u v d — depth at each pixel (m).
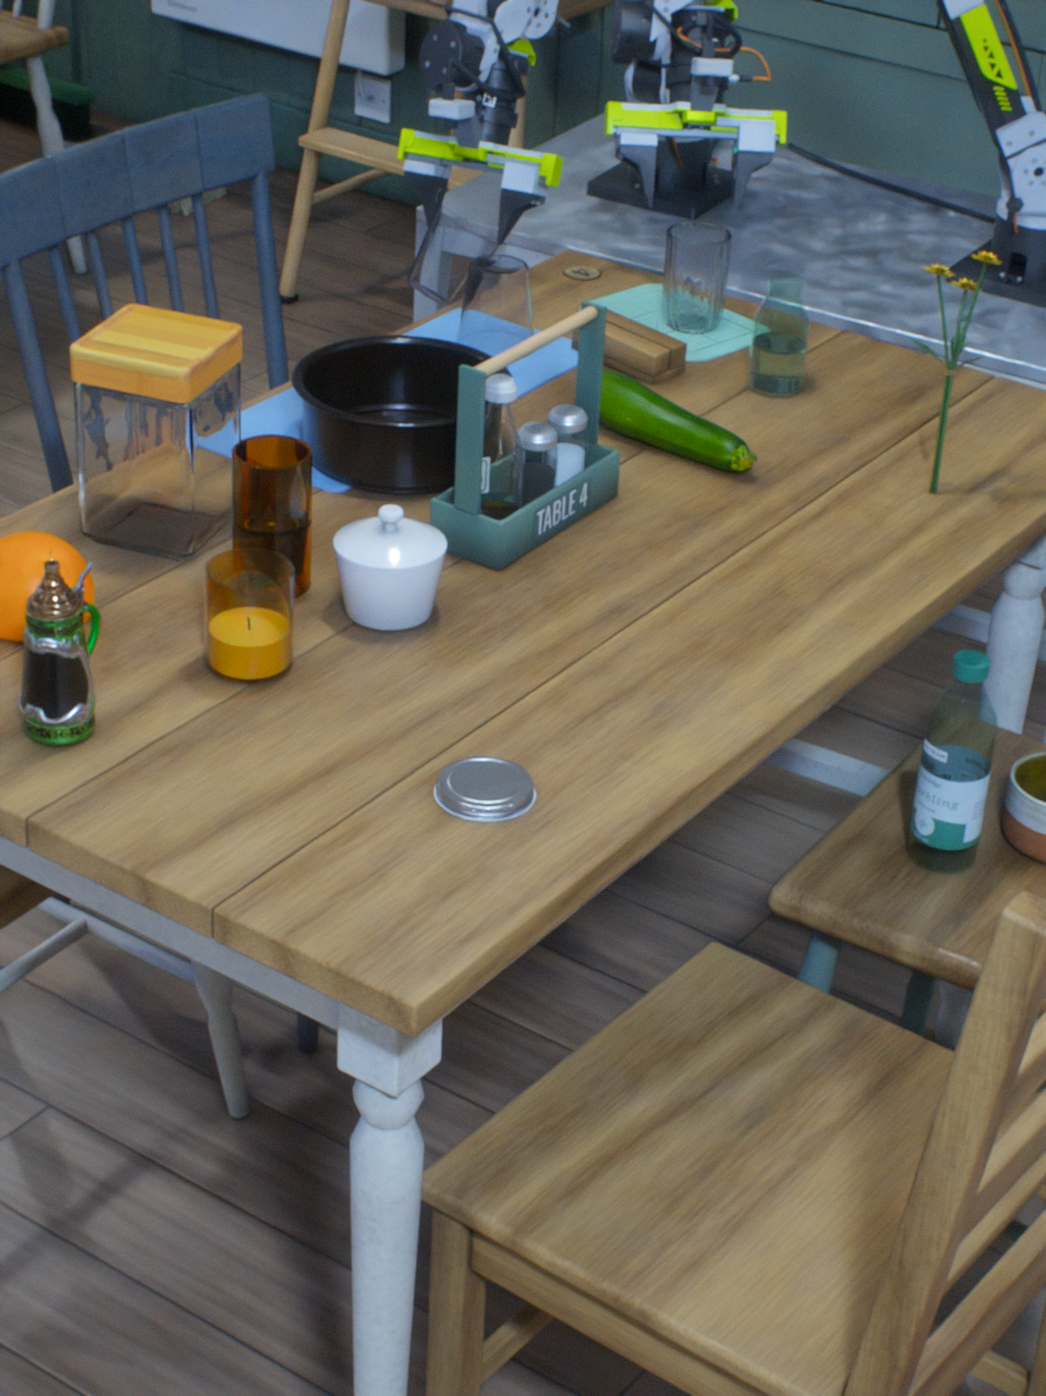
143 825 1.860
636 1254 1.930
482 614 2.153
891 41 3.919
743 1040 2.157
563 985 2.967
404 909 1.786
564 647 2.111
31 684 1.923
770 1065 2.130
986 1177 1.760
